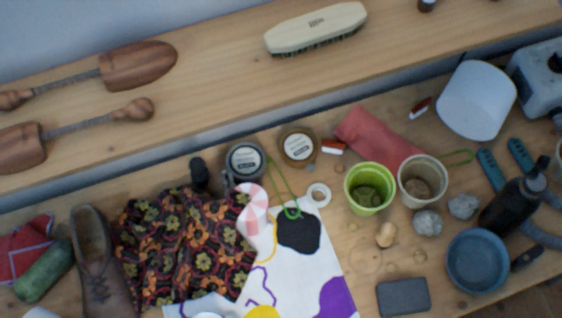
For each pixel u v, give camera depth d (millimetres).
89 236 1183
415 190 1247
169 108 883
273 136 1297
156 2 869
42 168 847
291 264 1191
